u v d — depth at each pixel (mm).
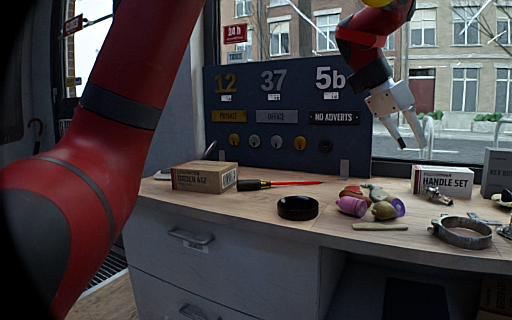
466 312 614
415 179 714
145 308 837
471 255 403
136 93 303
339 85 876
